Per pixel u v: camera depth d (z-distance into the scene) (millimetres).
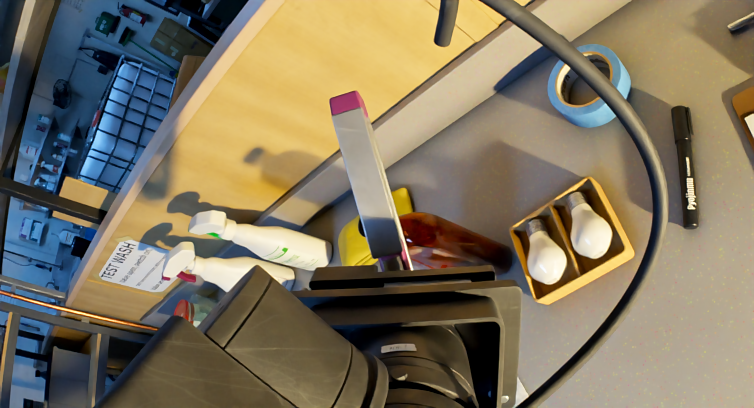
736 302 370
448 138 744
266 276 120
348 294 199
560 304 518
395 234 253
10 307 1245
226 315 100
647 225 467
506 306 196
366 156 252
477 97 699
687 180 429
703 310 393
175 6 4182
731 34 436
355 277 215
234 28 598
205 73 635
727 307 376
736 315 366
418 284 209
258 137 757
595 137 547
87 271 1106
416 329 180
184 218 944
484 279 211
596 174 533
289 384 101
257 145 774
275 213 923
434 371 155
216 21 4465
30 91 914
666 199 115
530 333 534
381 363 129
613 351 452
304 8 556
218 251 1073
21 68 690
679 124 449
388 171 832
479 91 688
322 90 684
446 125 750
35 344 4030
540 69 644
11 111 764
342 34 599
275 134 756
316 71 650
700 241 416
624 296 127
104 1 4570
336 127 253
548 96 620
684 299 412
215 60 615
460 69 646
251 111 702
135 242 1005
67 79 5414
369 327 181
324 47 615
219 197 892
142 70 4437
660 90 495
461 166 705
